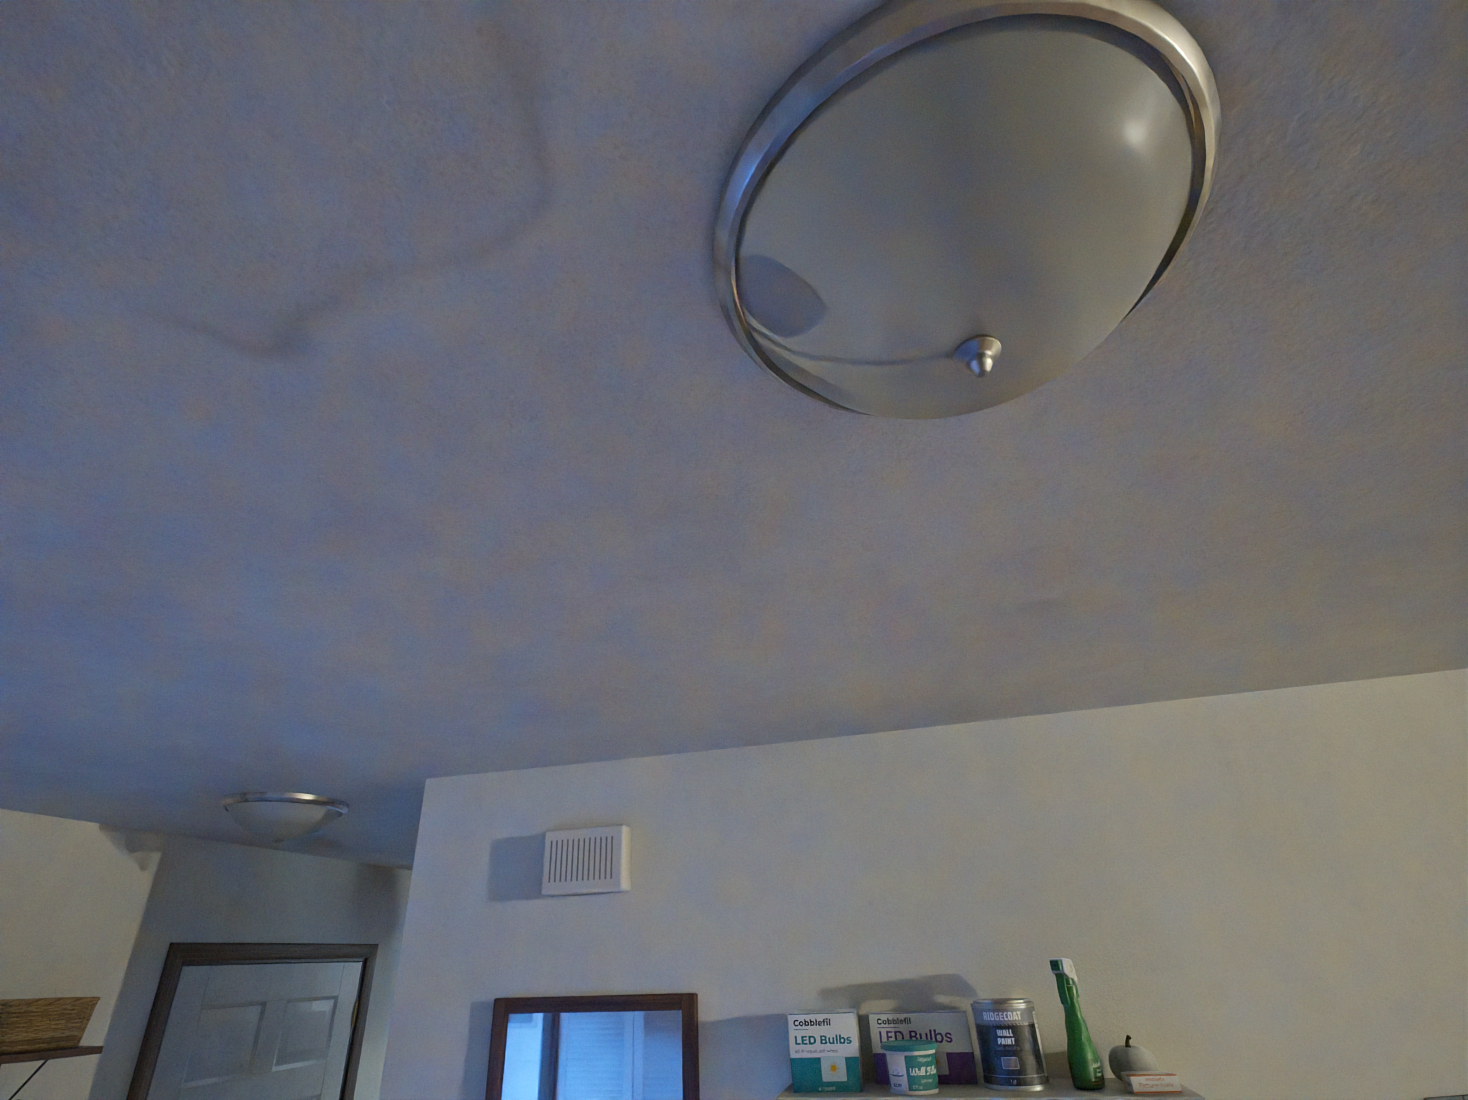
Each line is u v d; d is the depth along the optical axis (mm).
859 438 693
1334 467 763
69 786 1822
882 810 1550
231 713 1353
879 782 1578
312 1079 2889
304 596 941
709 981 1487
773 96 411
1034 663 1266
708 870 1588
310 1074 2883
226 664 1138
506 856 1722
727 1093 1390
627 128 425
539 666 1191
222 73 390
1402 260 528
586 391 622
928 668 1267
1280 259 523
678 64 395
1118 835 1414
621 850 1603
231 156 430
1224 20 384
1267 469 762
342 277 509
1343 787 1353
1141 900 1357
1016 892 1416
